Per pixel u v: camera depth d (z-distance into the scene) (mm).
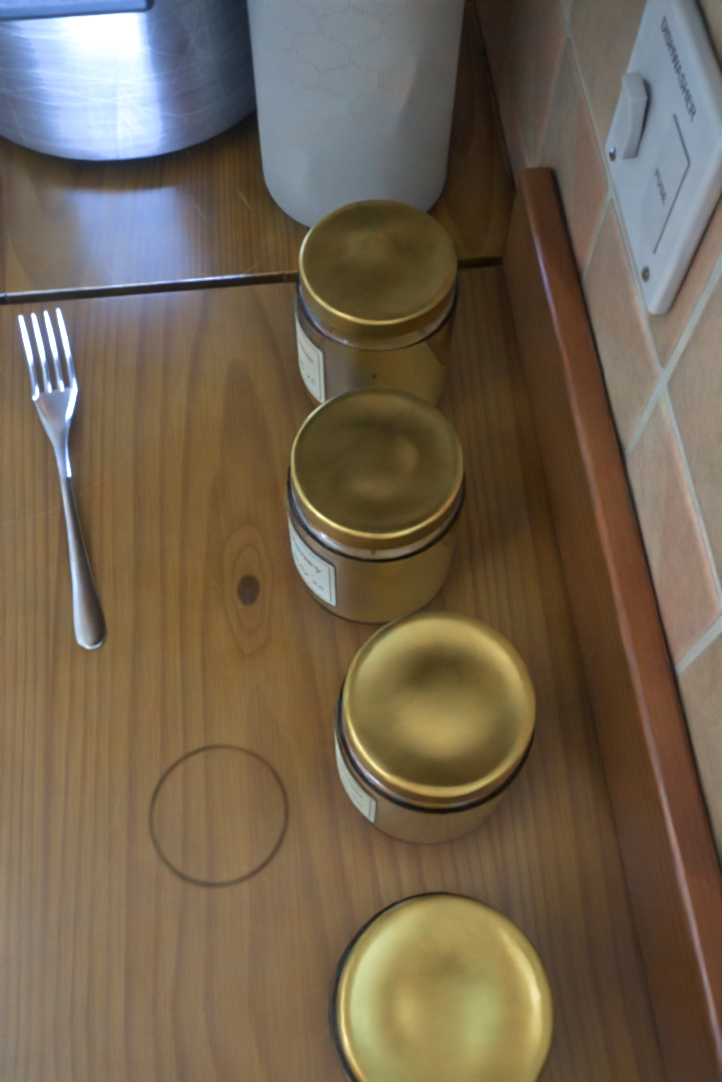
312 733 482
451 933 355
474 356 571
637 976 439
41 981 437
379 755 380
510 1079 336
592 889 454
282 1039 429
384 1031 342
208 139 638
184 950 443
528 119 579
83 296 596
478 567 518
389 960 351
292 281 603
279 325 580
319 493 426
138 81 561
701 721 398
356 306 466
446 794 374
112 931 446
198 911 449
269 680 493
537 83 553
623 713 434
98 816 466
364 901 451
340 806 468
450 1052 339
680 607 409
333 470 430
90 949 443
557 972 440
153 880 455
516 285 561
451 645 398
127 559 519
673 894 390
